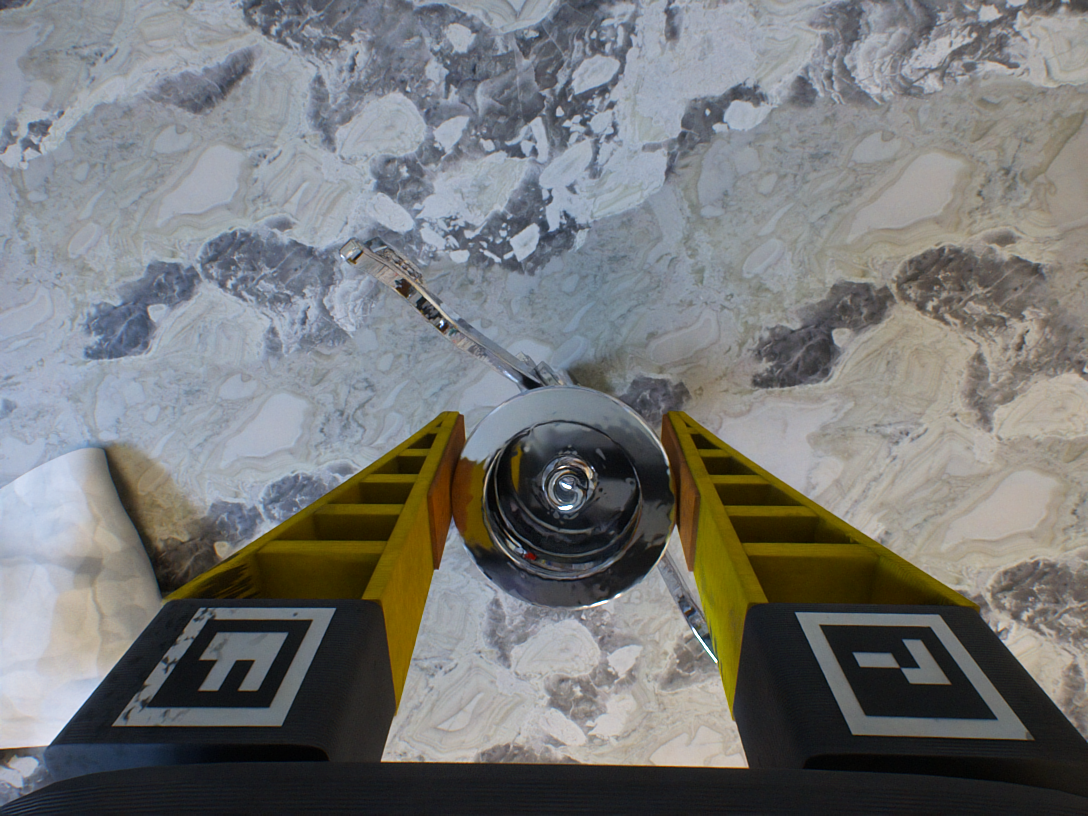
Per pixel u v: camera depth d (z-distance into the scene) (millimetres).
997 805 55
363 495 122
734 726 318
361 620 85
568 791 55
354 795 55
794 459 305
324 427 327
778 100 294
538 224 308
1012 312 291
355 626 84
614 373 310
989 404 295
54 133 328
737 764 319
